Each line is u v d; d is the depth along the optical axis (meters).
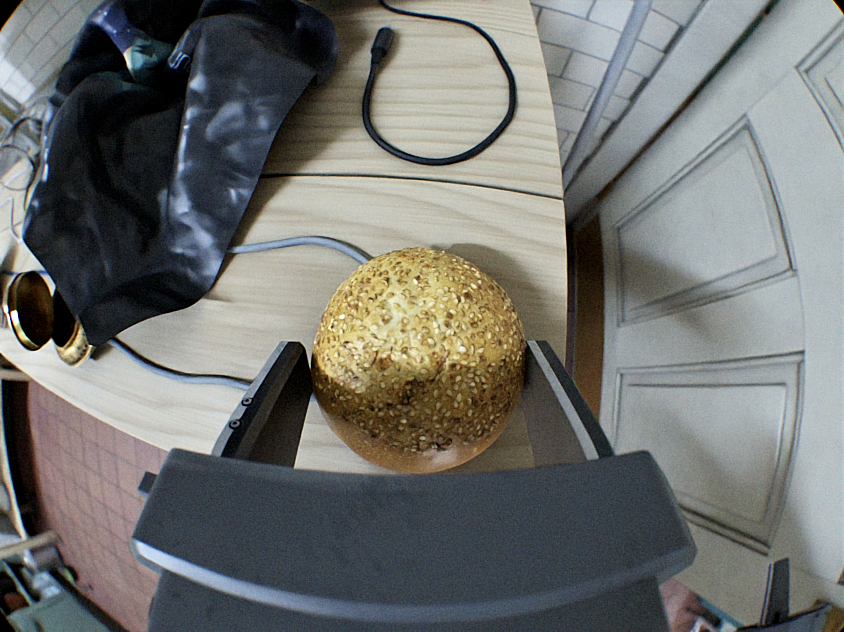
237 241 0.135
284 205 0.138
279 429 0.084
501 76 0.154
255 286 0.132
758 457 0.276
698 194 0.461
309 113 0.147
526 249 0.138
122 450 0.906
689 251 0.503
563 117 0.592
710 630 0.636
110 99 0.082
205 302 0.131
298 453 0.123
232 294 0.132
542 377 0.095
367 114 0.143
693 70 0.329
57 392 0.118
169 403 0.123
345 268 0.135
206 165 0.114
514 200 0.141
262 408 0.078
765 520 0.220
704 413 0.425
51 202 0.068
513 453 0.126
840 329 0.157
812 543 0.110
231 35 0.092
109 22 0.056
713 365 0.419
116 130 0.096
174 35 0.114
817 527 0.115
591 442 0.067
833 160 0.129
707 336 0.438
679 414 0.495
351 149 0.143
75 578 0.665
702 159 0.430
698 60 0.301
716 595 0.231
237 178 0.123
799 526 0.147
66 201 0.078
